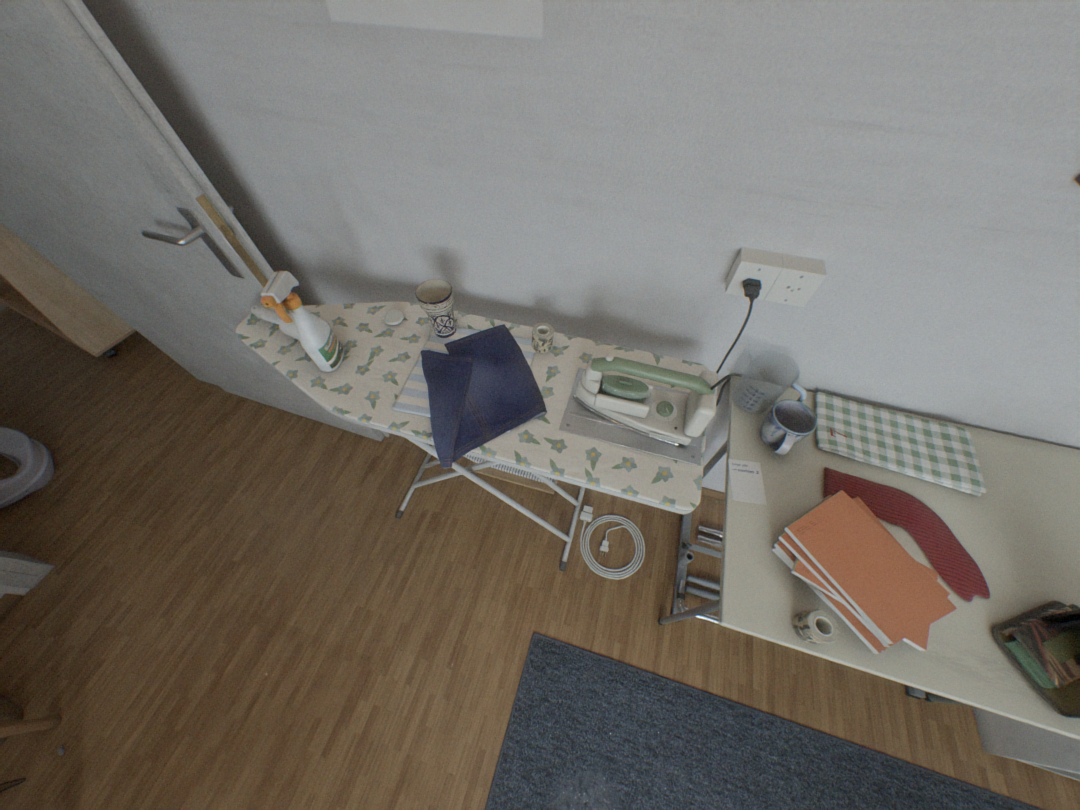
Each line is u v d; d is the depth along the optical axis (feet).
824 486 2.688
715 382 2.239
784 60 1.683
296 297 2.392
